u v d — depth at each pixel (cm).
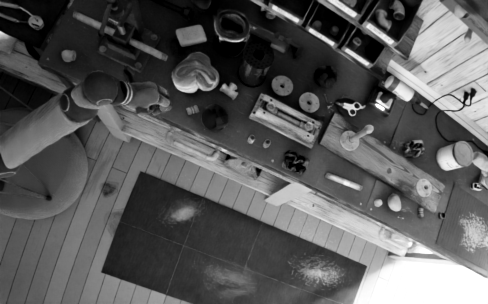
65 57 80.7
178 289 183.3
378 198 136.7
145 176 168.7
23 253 144.5
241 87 108.3
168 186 175.1
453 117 149.9
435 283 264.7
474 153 145.6
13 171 81.8
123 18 74.4
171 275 180.9
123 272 168.7
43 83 123.1
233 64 105.9
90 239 159.6
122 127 143.3
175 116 100.0
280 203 192.6
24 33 81.4
